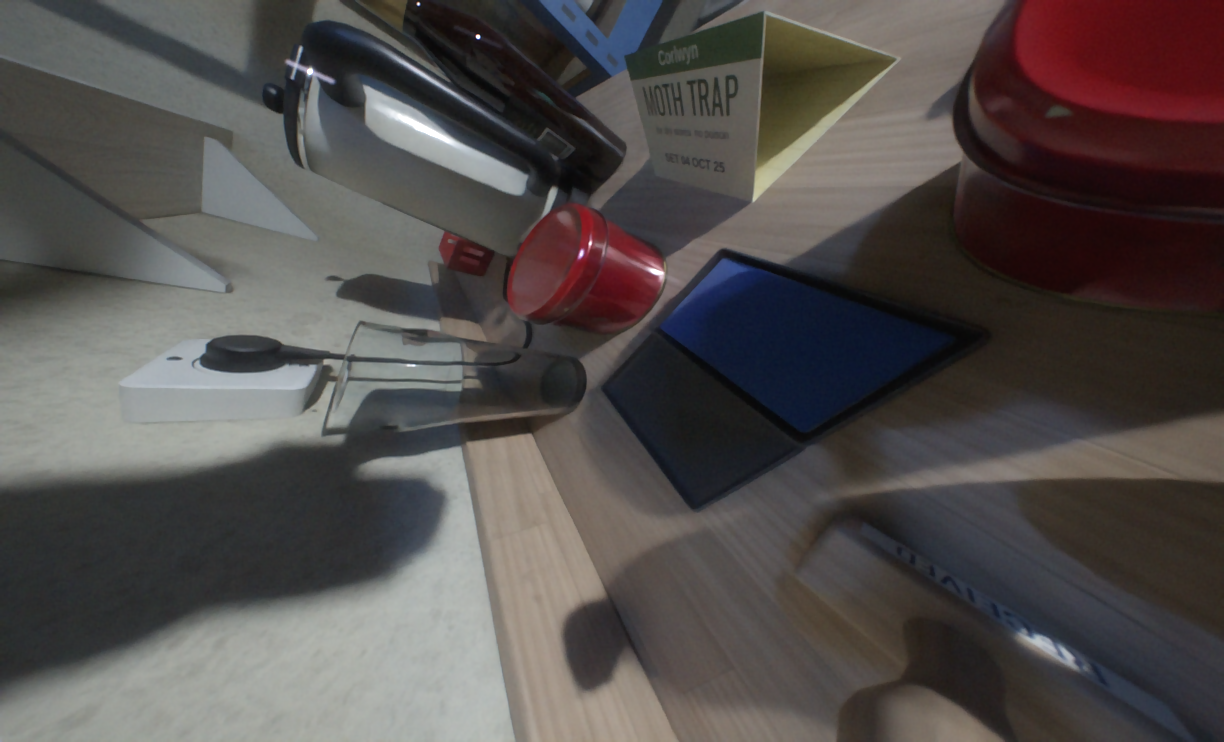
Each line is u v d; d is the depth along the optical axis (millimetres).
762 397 118
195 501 145
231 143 542
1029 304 83
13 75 244
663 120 174
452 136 232
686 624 132
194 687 99
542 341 306
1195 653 58
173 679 99
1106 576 66
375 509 173
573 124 232
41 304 217
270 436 190
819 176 135
